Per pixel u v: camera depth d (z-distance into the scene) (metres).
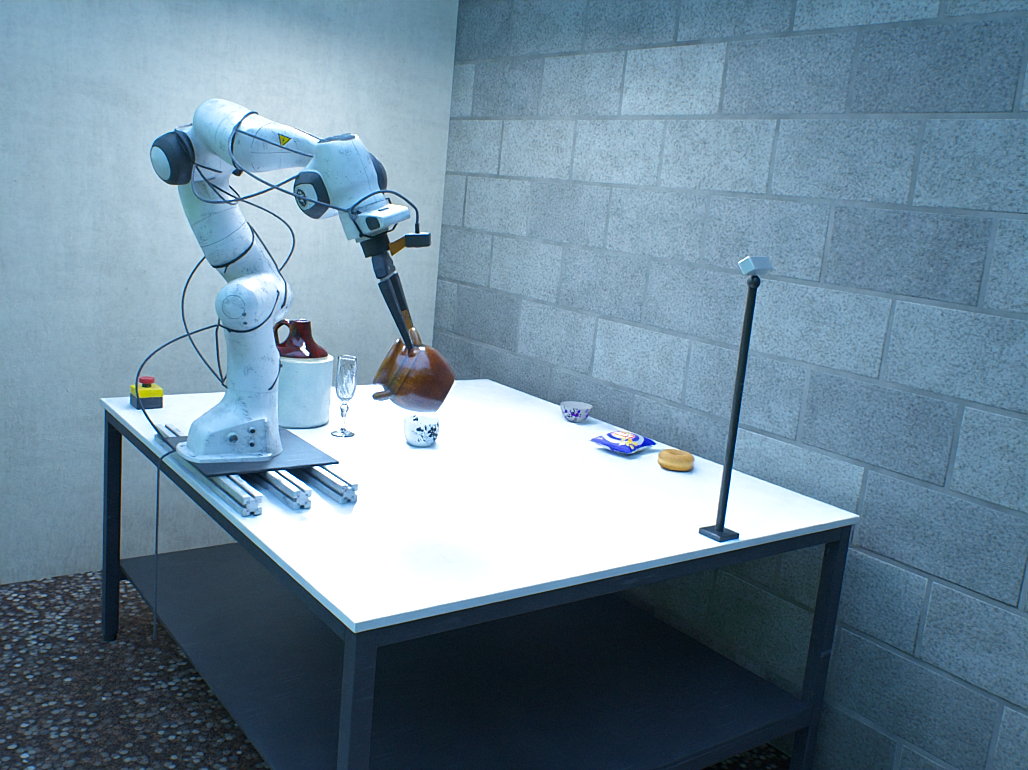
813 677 2.304
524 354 3.352
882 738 2.284
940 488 2.146
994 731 2.069
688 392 2.741
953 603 2.131
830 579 2.255
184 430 2.421
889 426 2.239
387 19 3.446
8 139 2.823
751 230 2.540
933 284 2.140
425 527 1.899
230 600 2.579
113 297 3.086
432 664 2.338
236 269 2.084
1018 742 2.026
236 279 2.009
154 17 2.990
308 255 3.451
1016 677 2.025
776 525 2.113
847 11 2.288
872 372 2.270
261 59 3.211
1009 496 2.023
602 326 3.022
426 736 2.032
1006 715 2.045
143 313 3.152
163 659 2.698
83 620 2.879
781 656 2.513
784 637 2.503
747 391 2.571
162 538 3.344
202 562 2.806
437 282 3.787
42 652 2.675
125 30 2.949
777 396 2.492
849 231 2.305
